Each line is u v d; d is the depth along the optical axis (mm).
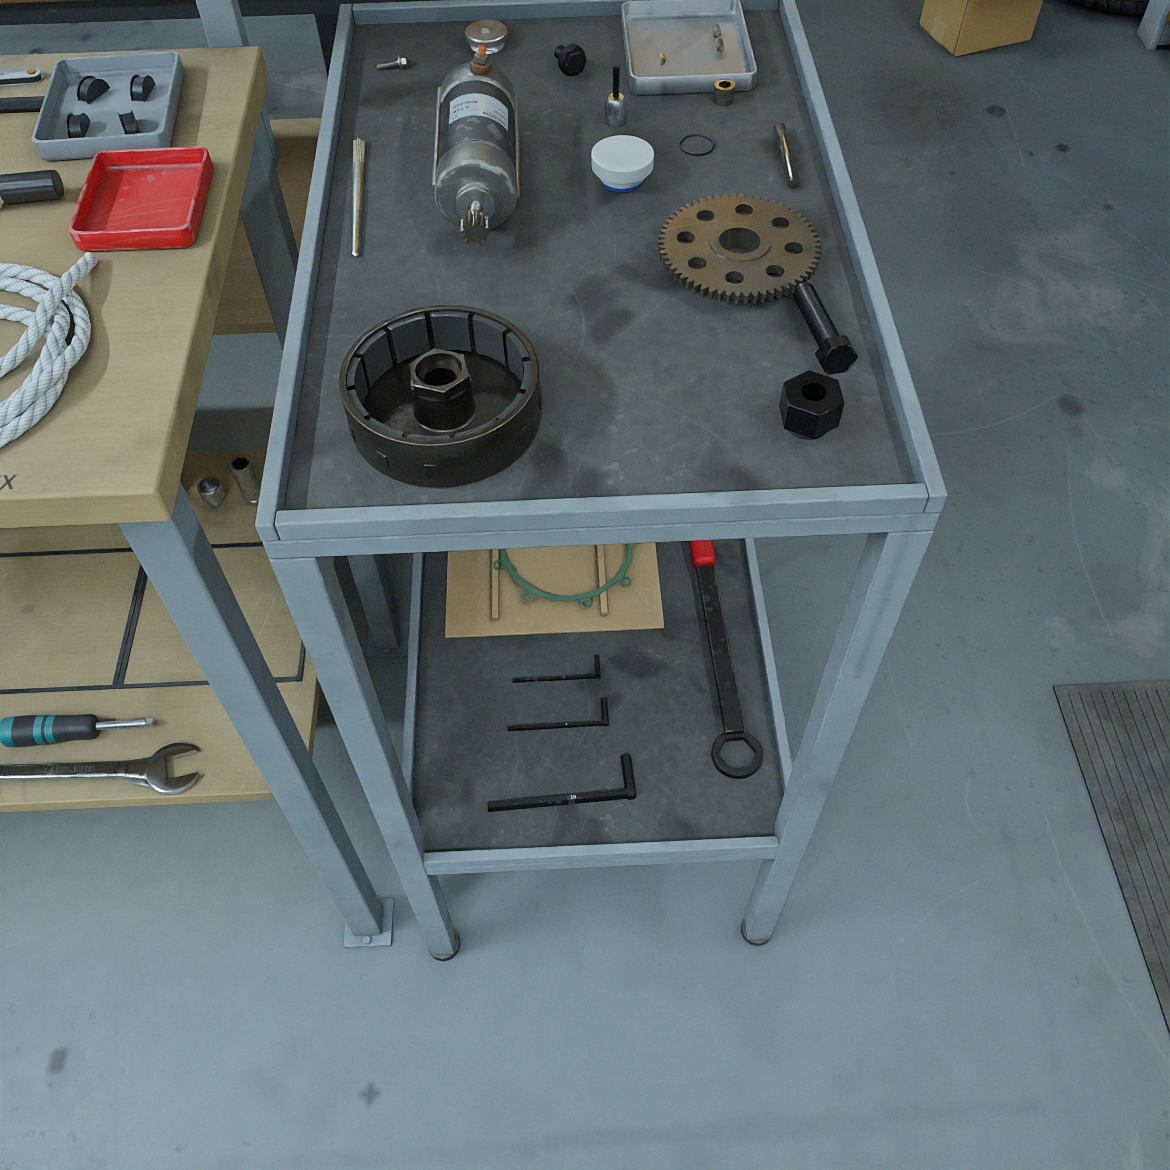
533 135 927
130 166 832
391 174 897
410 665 1264
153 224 794
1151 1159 1240
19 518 666
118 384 704
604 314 796
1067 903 1410
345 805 1502
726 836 1153
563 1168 1243
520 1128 1267
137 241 773
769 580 1711
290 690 1125
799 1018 1333
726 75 945
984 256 2156
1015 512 1783
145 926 1409
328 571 735
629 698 1251
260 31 2685
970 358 1991
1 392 701
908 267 2140
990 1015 1332
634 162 860
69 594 1198
